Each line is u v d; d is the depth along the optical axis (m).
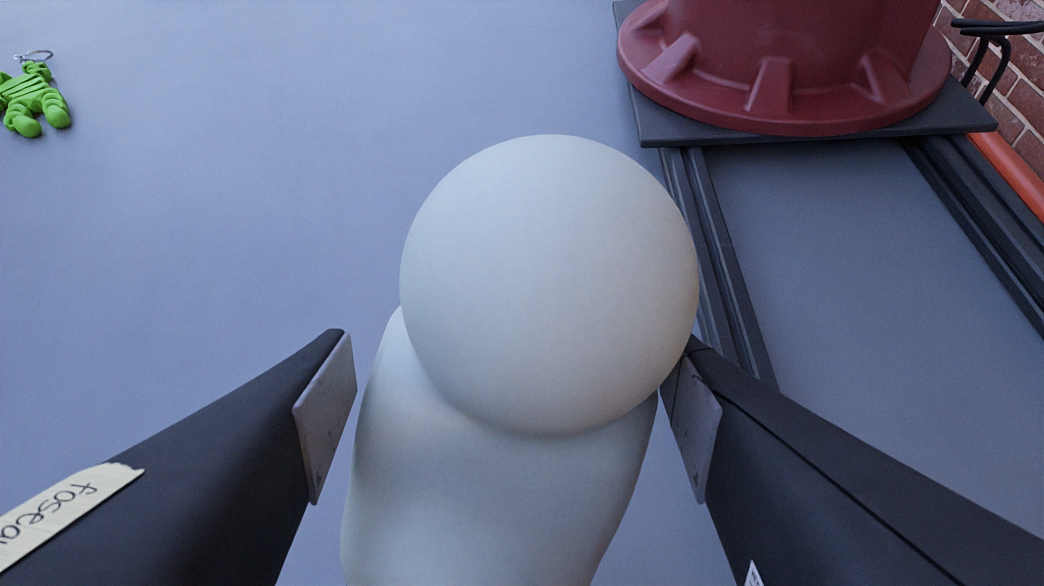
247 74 0.476
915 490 0.067
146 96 0.462
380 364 0.110
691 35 0.348
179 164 0.393
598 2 0.524
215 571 0.063
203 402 0.261
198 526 0.062
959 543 0.059
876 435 0.229
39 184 0.388
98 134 0.427
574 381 0.079
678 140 0.329
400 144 0.391
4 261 0.337
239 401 0.084
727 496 0.084
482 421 0.100
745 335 0.241
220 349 0.281
